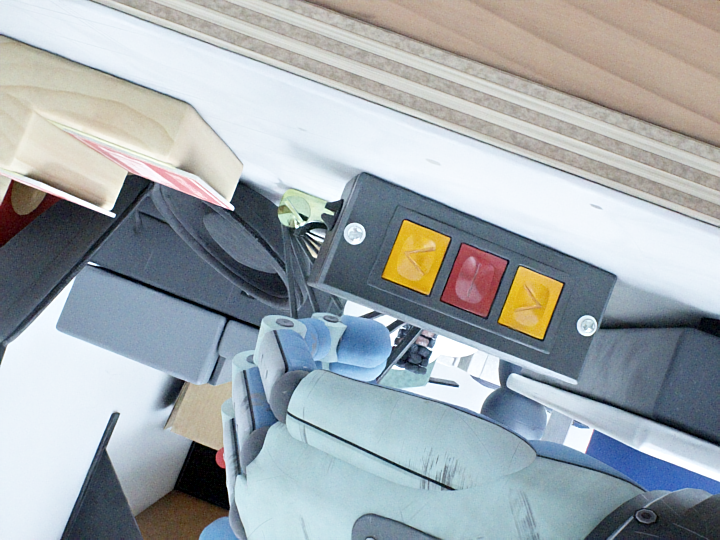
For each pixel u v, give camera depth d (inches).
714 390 11.51
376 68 7.89
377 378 15.95
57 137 11.68
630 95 7.95
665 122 7.92
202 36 7.98
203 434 51.58
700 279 9.77
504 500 5.86
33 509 38.47
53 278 14.88
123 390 45.28
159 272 26.55
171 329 26.39
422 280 11.05
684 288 10.72
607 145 7.76
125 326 26.45
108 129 10.78
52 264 14.94
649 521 5.22
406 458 6.21
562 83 7.98
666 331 12.38
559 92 7.82
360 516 6.28
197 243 20.22
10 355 30.01
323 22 7.95
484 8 8.06
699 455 11.14
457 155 8.22
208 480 70.38
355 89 7.89
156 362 26.32
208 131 11.84
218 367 27.42
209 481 70.37
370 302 10.94
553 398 17.05
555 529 5.64
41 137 11.24
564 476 5.92
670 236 8.23
